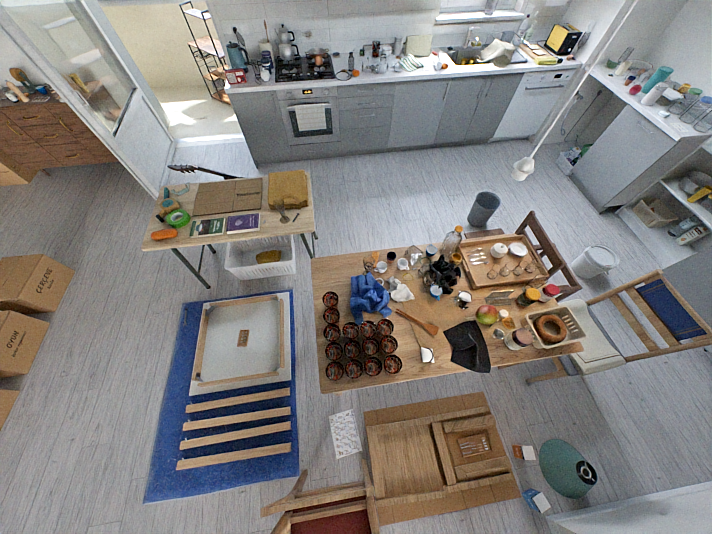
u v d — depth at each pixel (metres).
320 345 1.346
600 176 2.682
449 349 1.337
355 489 1.067
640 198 2.634
